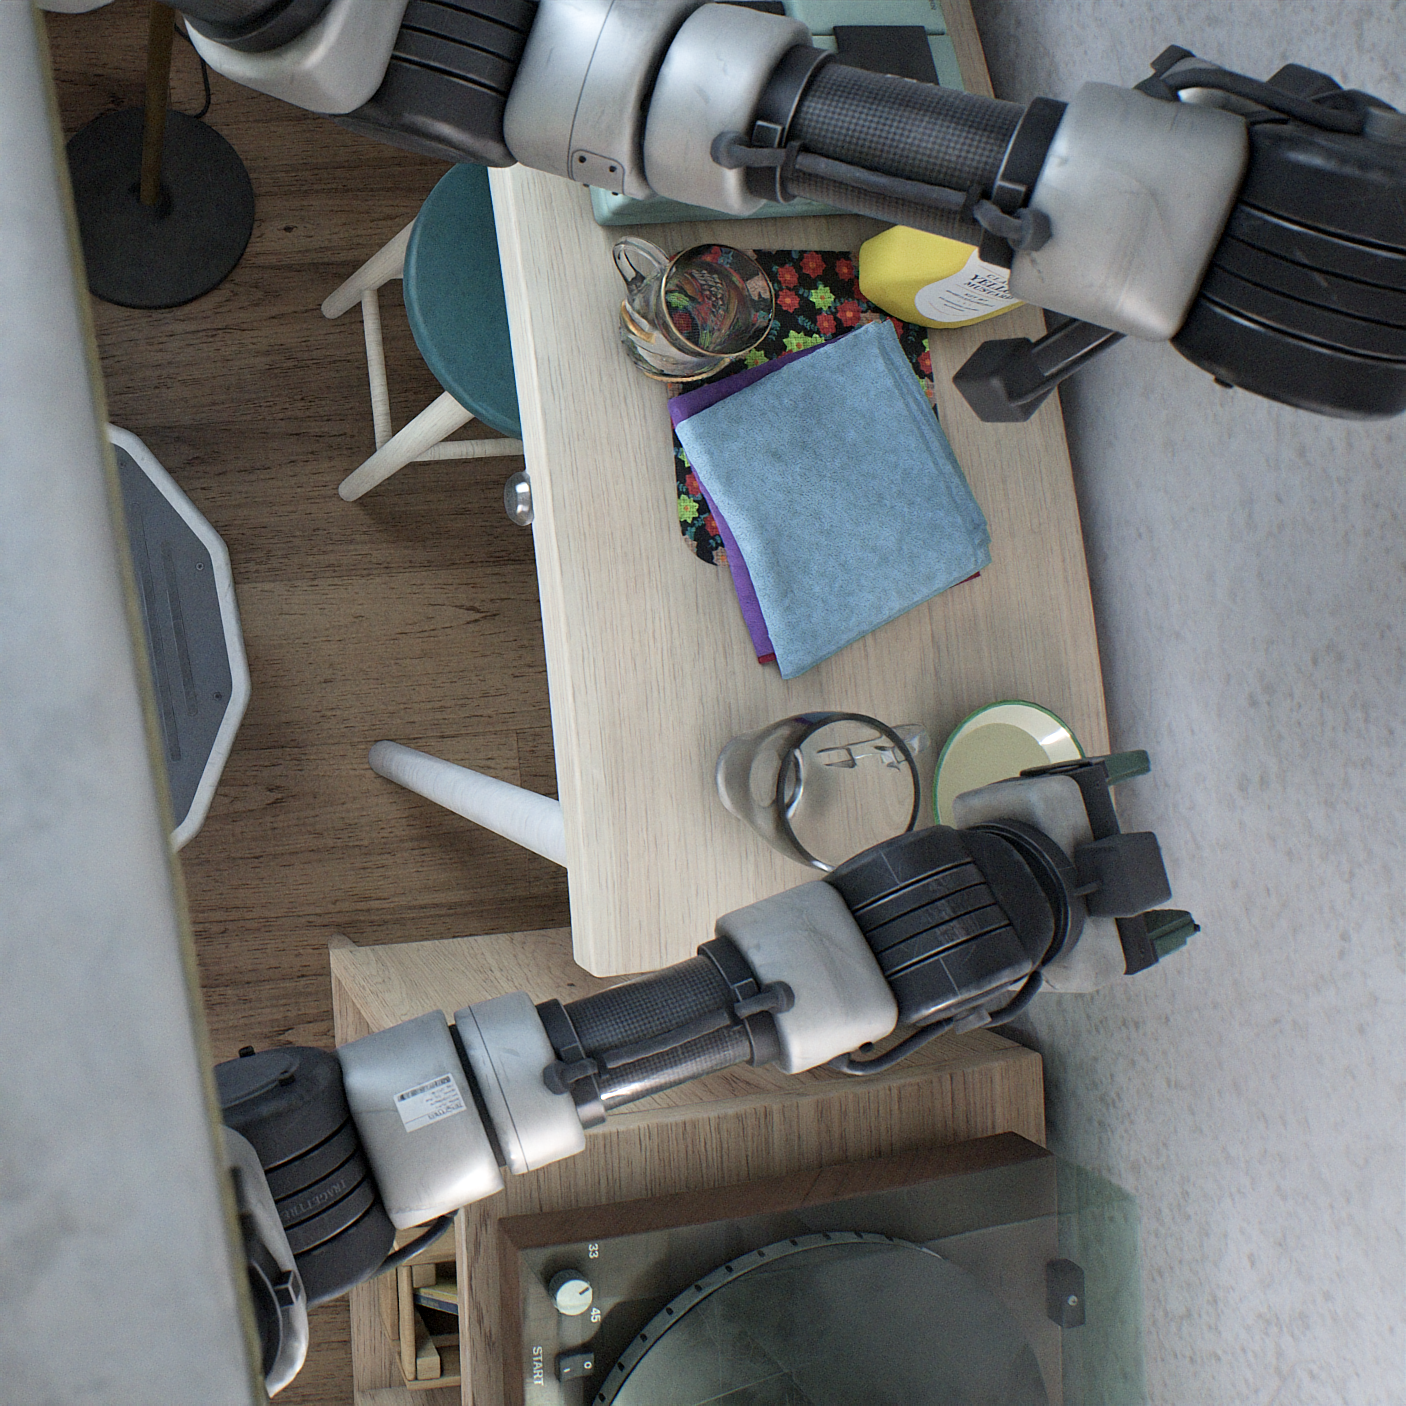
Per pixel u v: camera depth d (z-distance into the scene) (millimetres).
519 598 1320
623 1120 662
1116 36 592
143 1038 104
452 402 963
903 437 622
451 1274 1036
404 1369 933
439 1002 926
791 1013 428
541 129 415
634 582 629
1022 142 313
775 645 612
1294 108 267
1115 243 294
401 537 1333
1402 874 443
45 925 105
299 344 1372
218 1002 1251
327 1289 417
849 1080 668
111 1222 100
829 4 624
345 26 382
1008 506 632
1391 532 450
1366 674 463
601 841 606
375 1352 1033
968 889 431
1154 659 596
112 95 1427
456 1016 485
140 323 1379
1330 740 481
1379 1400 444
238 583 1327
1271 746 516
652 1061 446
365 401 1360
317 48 382
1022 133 314
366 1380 1028
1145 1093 587
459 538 1332
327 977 1254
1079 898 439
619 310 654
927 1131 647
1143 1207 581
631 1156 650
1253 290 272
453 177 942
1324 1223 471
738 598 626
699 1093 685
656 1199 619
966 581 624
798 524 615
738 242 660
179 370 1369
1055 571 625
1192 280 289
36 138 121
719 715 616
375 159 1409
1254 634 527
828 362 628
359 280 1214
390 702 1303
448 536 1333
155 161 1233
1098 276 301
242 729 1300
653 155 395
